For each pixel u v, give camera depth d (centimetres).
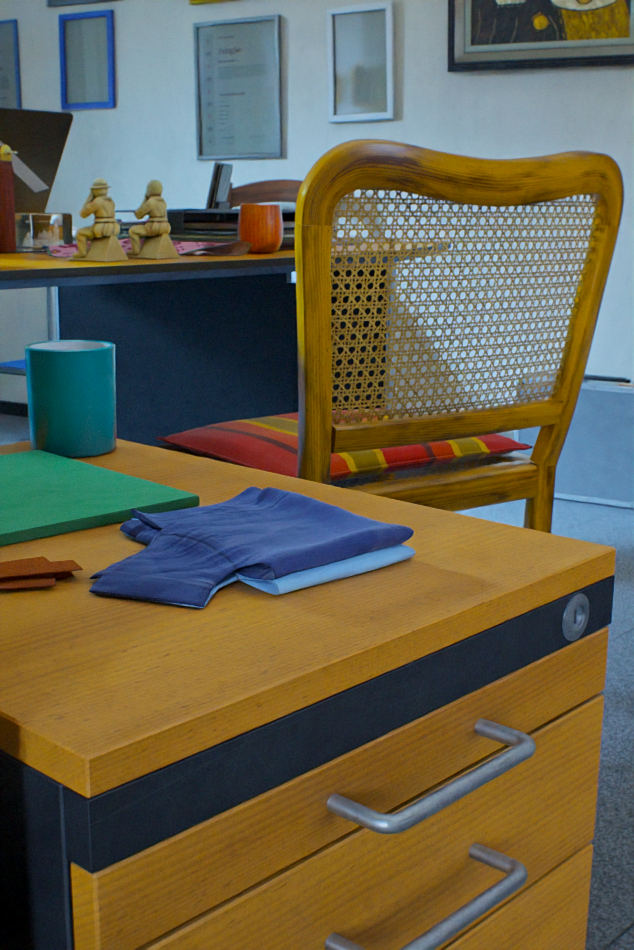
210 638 61.9
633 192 333.2
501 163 146.8
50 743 50.0
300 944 60.7
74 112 429.5
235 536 74.6
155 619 64.6
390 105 363.8
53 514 82.8
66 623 63.9
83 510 84.0
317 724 58.9
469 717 69.0
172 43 402.7
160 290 287.5
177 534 76.0
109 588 68.3
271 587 69.6
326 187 136.5
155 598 67.0
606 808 166.6
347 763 61.2
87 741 49.8
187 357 288.1
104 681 56.1
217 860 55.1
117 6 411.5
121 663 58.4
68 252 185.9
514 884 67.6
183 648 60.5
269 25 381.0
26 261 166.3
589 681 79.2
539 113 342.9
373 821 58.5
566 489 341.3
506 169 147.6
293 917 59.9
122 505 85.5
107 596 68.3
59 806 50.3
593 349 347.5
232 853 55.8
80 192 434.7
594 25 327.3
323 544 70.6
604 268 167.9
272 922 58.7
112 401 106.4
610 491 334.7
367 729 62.0
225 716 54.0
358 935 64.3
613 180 162.5
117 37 413.8
